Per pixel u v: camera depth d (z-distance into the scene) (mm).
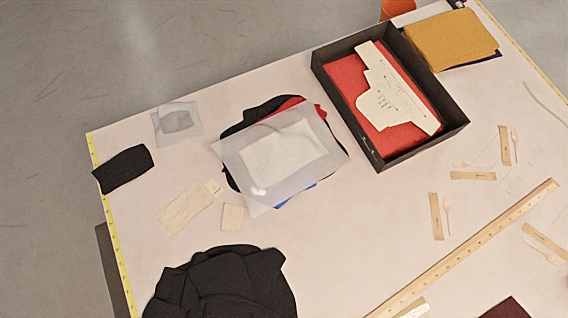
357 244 1076
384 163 1066
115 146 1214
